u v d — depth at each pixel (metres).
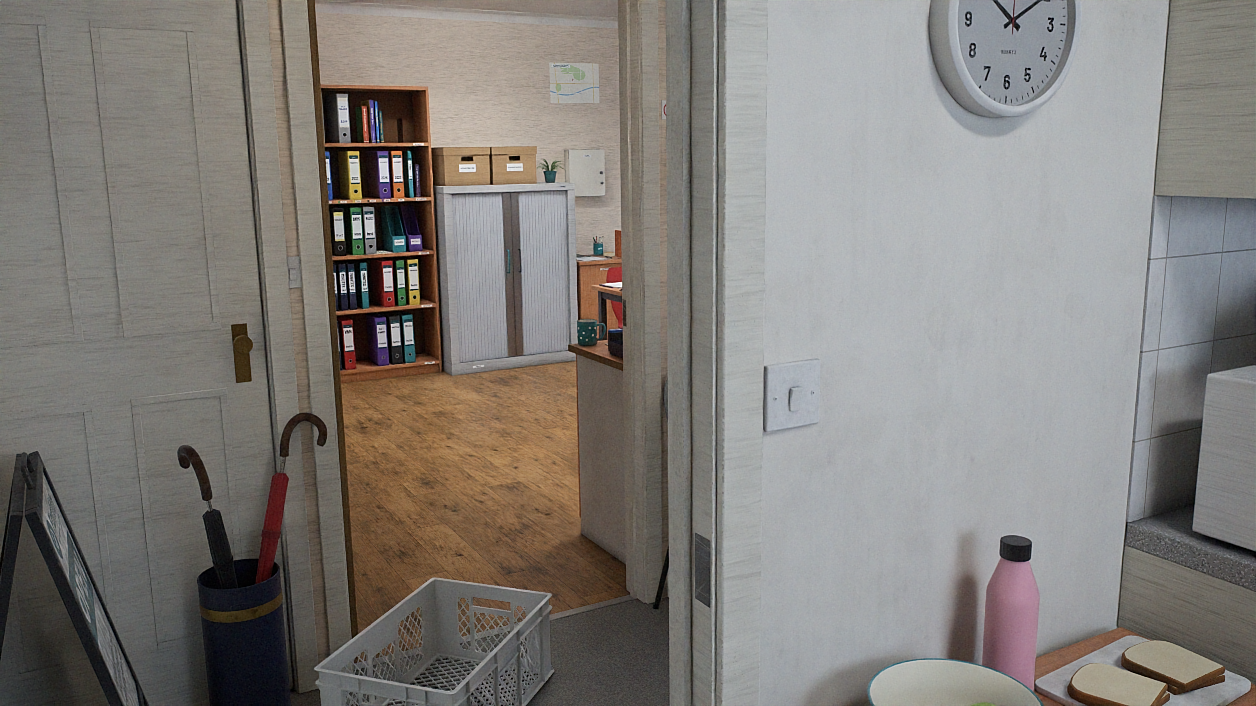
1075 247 1.534
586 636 3.290
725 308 1.218
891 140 1.323
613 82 8.003
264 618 2.655
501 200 7.208
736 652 1.313
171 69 2.564
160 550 2.736
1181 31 1.536
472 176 7.090
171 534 2.743
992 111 1.355
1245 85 1.463
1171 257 1.643
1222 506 1.579
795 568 1.361
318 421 2.816
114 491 2.656
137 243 2.589
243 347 2.704
